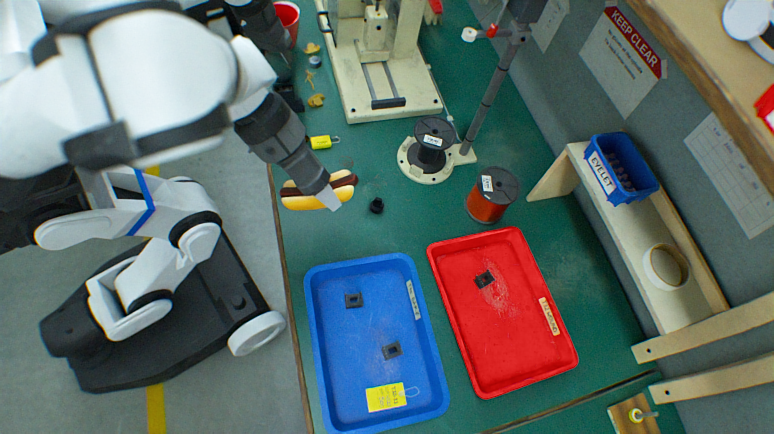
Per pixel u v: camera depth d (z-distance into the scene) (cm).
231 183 176.5
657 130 76.3
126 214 82.8
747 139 36.5
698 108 66.8
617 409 75.9
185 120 30.7
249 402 135.8
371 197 94.3
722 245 66.3
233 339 129.4
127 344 123.8
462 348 77.0
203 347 127.4
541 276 86.5
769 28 41.2
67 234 74.6
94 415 125.9
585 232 97.1
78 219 74.9
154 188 99.1
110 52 28.0
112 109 30.6
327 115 104.8
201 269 137.0
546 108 109.2
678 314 65.5
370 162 99.2
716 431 70.0
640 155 75.5
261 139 59.2
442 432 72.0
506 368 78.8
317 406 71.6
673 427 76.4
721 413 68.8
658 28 44.1
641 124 79.9
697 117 67.4
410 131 105.6
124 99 29.1
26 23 49.2
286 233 87.3
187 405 132.4
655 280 67.1
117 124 28.4
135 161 29.4
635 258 69.9
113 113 32.4
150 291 116.1
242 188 176.0
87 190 88.9
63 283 145.7
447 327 81.6
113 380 117.9
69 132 28.1
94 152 28.9
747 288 62.4
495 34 70.4
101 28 27.6
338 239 88.1
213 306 133.7
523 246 89.7
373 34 103.5
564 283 89.7
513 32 70.9
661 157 76.5
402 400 73.4
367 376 75.0
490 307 84.6
